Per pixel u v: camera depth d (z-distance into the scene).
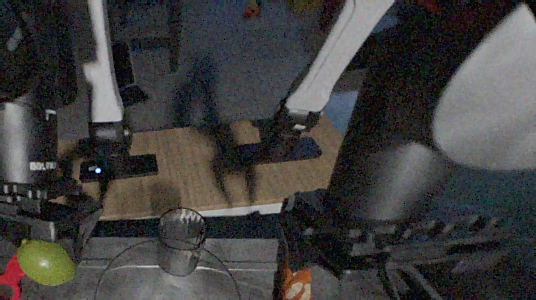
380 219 0.168
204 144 0.637
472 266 0.160
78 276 0.388
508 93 0.083
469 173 1.508
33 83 0.168
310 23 2.670
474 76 0.083
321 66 0.381
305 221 0.212
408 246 0.151
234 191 0.548
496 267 0.282
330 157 0.581
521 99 0.083
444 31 0.101
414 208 0.160
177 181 0.575
